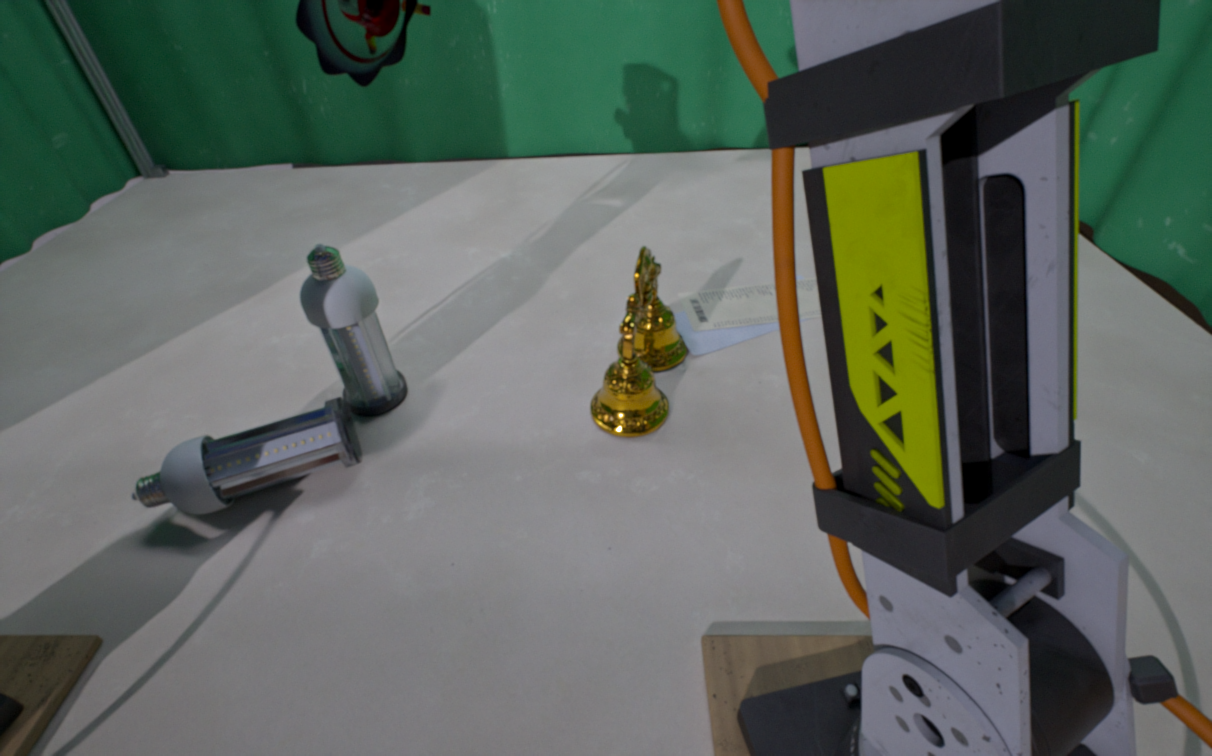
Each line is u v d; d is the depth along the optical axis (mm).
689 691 355
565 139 1042
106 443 545
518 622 394
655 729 341
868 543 195
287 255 812
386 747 341
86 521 477
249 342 658
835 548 219
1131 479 457
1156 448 479
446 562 432
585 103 1000
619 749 334
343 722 352
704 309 660
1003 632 171
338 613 405
